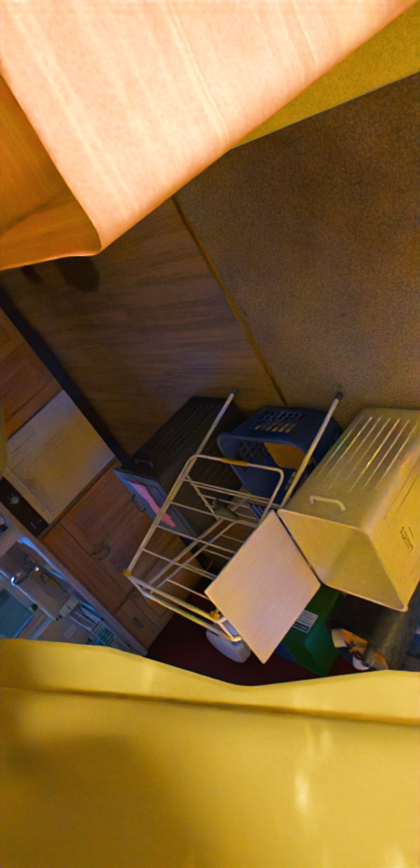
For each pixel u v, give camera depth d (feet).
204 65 0.655
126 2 0.576
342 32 0.806
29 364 11.438
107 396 11.786
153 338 8.996
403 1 0.900
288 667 12.381
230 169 5.705
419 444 6.123
